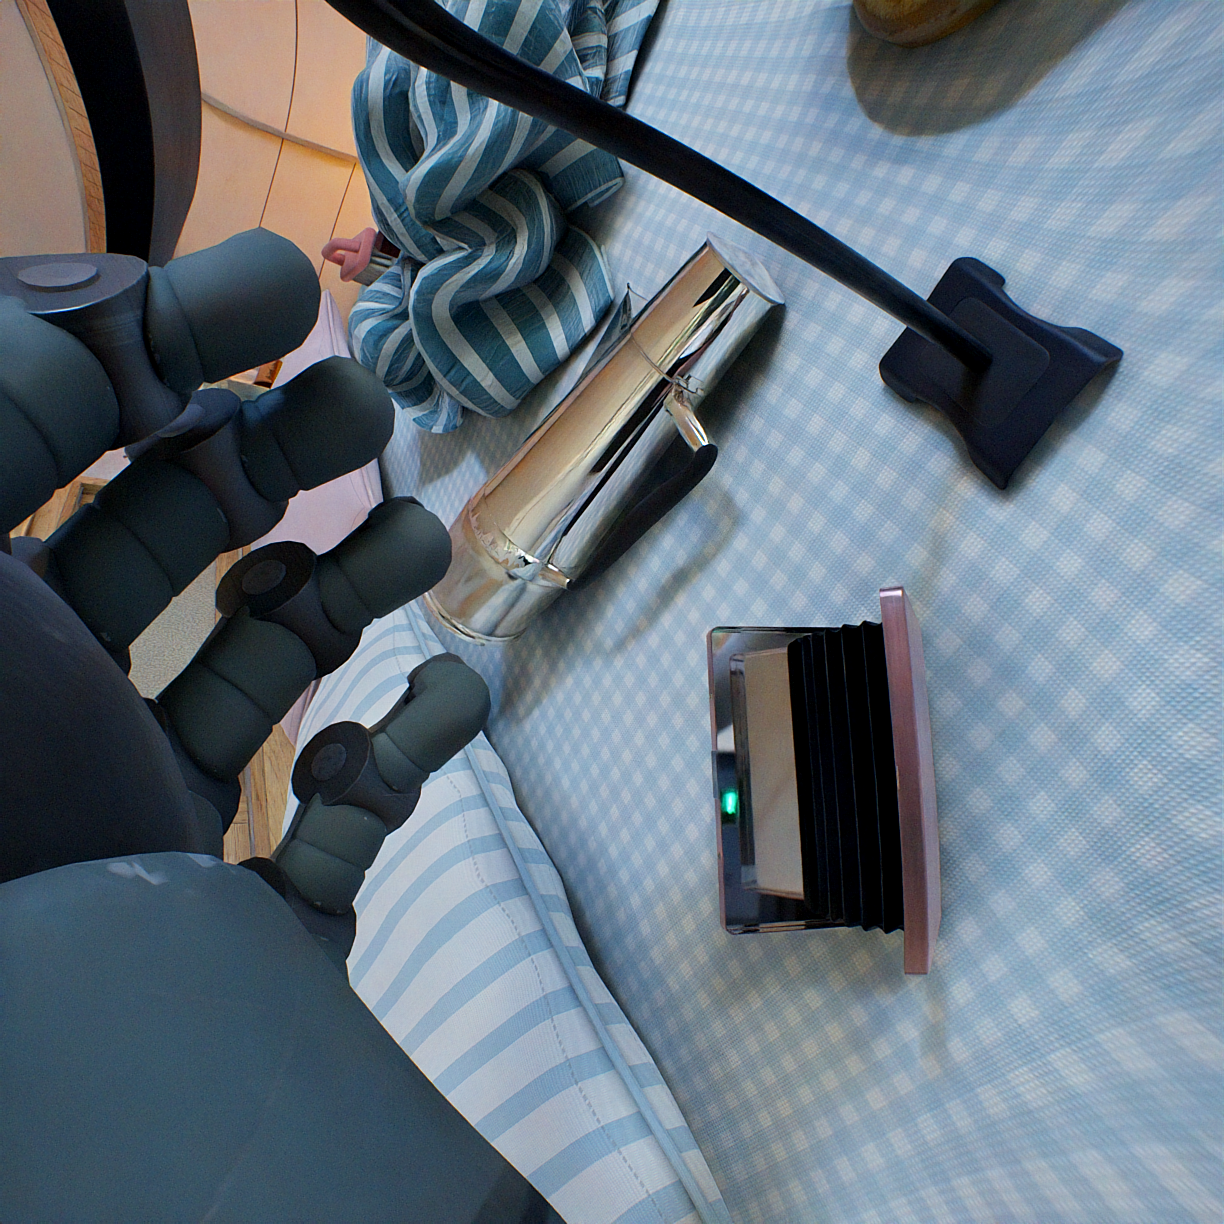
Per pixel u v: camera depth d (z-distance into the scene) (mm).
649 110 443
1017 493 226
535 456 377
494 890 363
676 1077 337
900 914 219
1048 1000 196
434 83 404
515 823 413
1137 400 192
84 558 76
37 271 65
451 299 484
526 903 359
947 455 250
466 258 454
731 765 245
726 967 316
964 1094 214
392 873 410
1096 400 203
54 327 61
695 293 309
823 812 237
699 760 348
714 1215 233
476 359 510
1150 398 190
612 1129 261
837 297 299
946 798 238
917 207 263
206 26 1980
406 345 646
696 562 364
